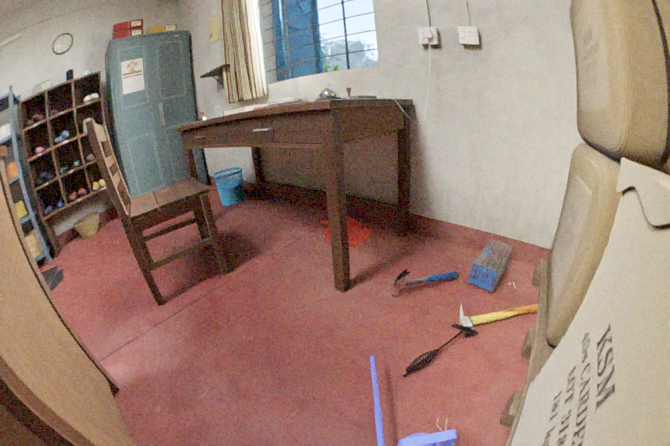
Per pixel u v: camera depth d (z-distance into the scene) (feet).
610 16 0.579
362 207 5.363
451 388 2.212
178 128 4.938
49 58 3.575
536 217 3.458
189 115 7.918
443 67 3.407
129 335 2.959
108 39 5.216
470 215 4.236
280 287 3.938
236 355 2.807
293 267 4.387
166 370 2.516
